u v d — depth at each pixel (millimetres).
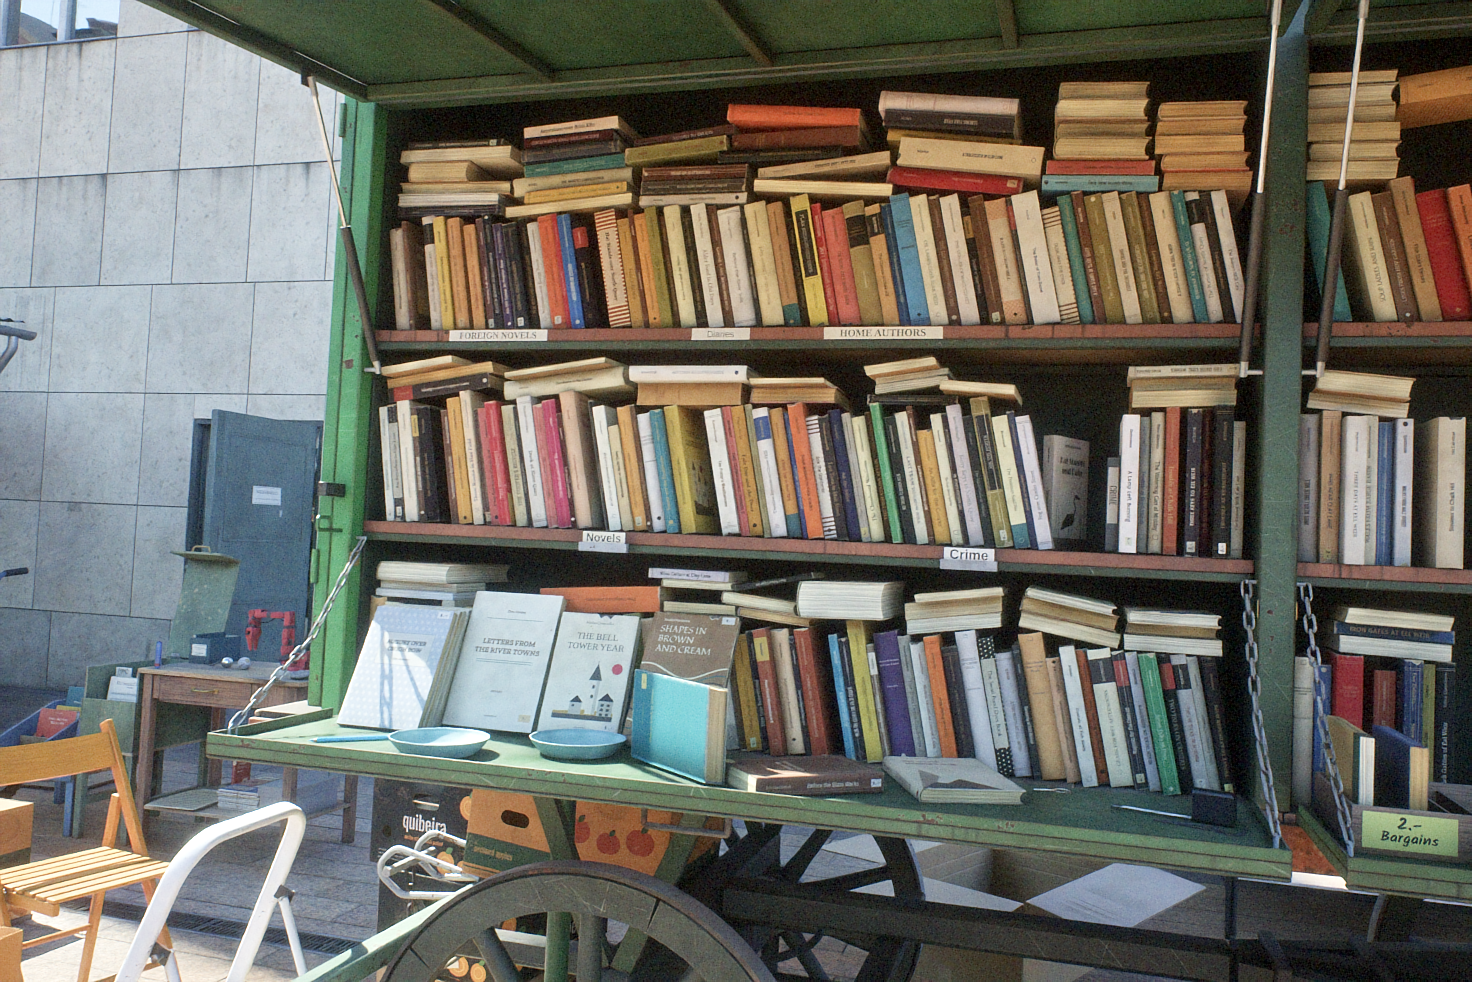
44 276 9322
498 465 2028
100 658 8956
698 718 1592
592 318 2002
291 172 8713
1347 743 1450
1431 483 1637
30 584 9186
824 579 2007
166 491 8870
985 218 1822
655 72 1883
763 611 1901
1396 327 1637
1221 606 1958
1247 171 1730
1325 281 1587
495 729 1899
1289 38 1664
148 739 4949
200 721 5348
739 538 1889
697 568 2053
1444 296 1642
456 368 2087
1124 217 1771
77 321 9200
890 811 1435
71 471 9135
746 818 1486
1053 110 2082
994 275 1813
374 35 1773
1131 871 4073
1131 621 1725
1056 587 2035
